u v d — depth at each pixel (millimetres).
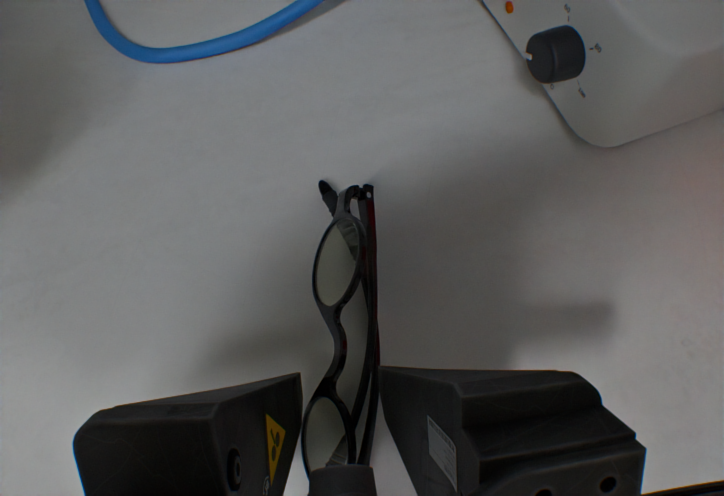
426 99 201
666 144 193
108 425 73
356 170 189
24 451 151
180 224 182
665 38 131
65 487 147
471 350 163
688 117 182
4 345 165
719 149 192
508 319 167
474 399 76
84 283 174
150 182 189
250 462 92
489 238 178
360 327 167
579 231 178
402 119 197
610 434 69
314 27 217
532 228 179
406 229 179
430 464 99
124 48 207
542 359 162
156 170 191
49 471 149
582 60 157
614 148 192
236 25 219
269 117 198
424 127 195
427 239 178
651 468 147
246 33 203
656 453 149
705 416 152
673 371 158
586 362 161
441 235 178
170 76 209
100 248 179
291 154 192
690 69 139
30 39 222
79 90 208
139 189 188
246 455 90
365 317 168
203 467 75
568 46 154
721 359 159
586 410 77
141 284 173
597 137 177
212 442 74
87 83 209
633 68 142
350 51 211
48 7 230
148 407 78
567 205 182
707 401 154
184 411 76
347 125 196
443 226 180
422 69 207
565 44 154
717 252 174
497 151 191
